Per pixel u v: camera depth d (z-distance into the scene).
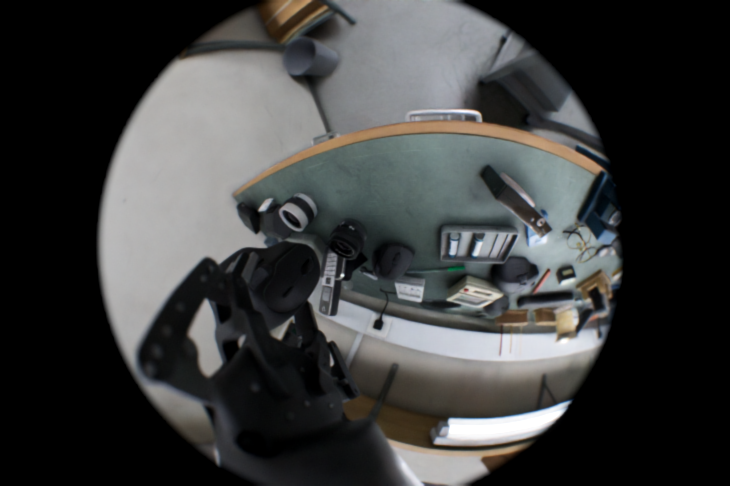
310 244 0.352
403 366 0.386
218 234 0.374
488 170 0.093
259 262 0.099
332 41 0.257
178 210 0.212
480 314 0.343
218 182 0.335
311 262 0.135
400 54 0.286
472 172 0.112
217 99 0.178
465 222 0.163
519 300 0.205
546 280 0.131
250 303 0.056
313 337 0.100
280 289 0.098
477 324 0.387
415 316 0.507
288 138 0.566
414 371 0.360
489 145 0.081
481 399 0.182
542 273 0.130
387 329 0.460
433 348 0.367
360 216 0.243
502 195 0.075
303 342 0.099
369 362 0.429
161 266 0.161
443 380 0.299
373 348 0.466
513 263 0.150
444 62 0.243
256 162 0.460
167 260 0.185
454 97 0.387
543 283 0.140
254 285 0.084
